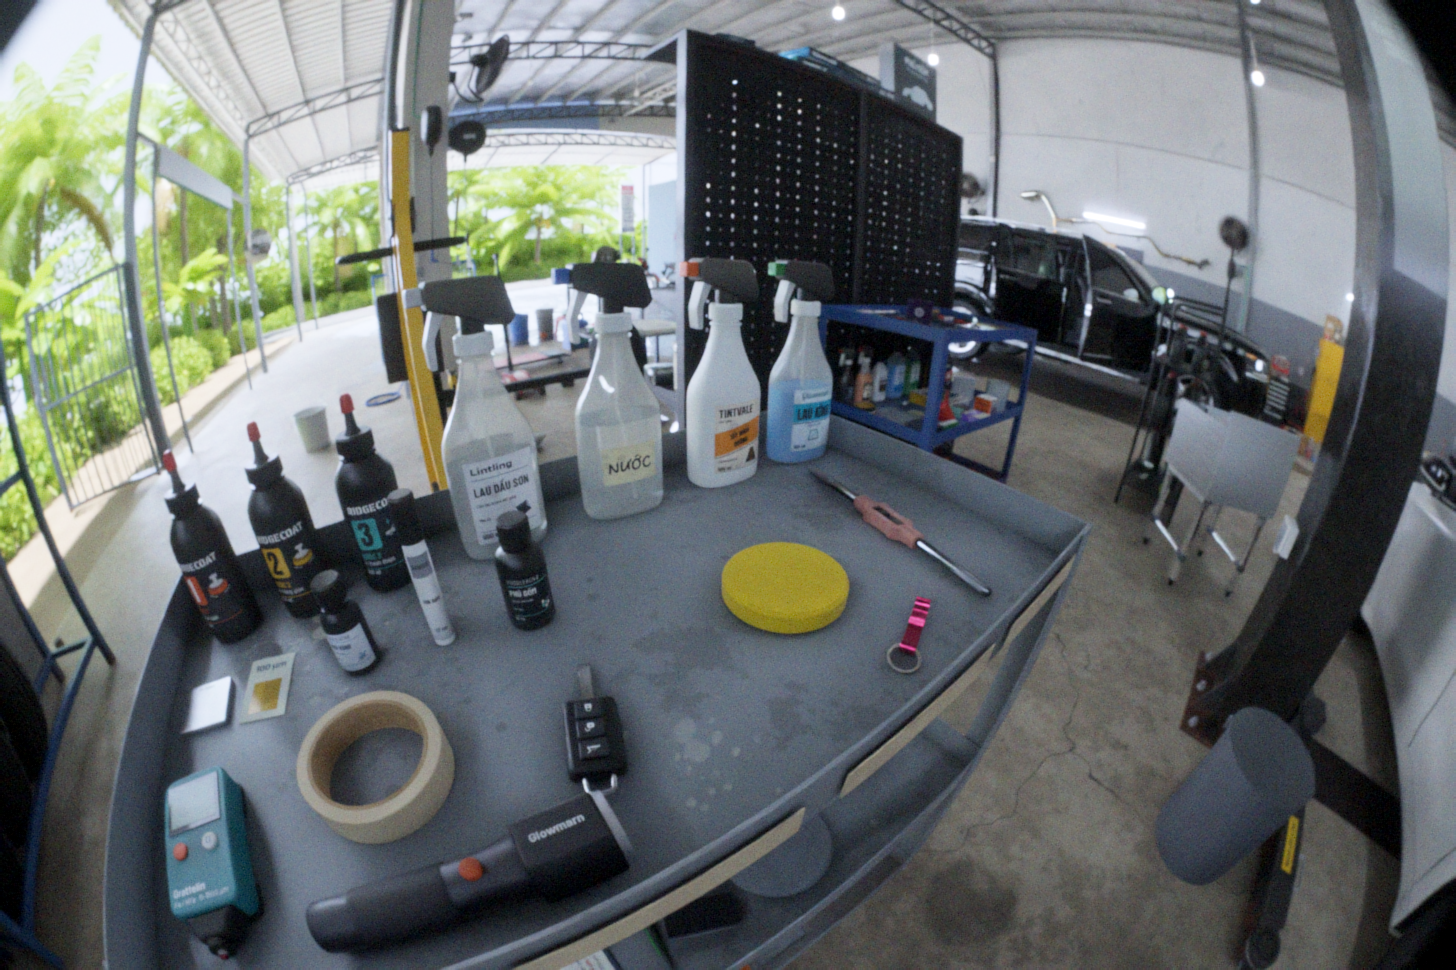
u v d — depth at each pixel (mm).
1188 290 5513
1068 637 1463
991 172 7647
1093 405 4377
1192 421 1575
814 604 364
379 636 342
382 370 5286
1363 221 364
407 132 785
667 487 577
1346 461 565
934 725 657
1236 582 1497
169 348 2633
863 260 2011
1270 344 4502
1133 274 3677
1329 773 639
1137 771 954
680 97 1269
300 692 278
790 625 359
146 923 82
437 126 2729
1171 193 5066
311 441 2914
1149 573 1761
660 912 175
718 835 227
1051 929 657
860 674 329
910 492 575
